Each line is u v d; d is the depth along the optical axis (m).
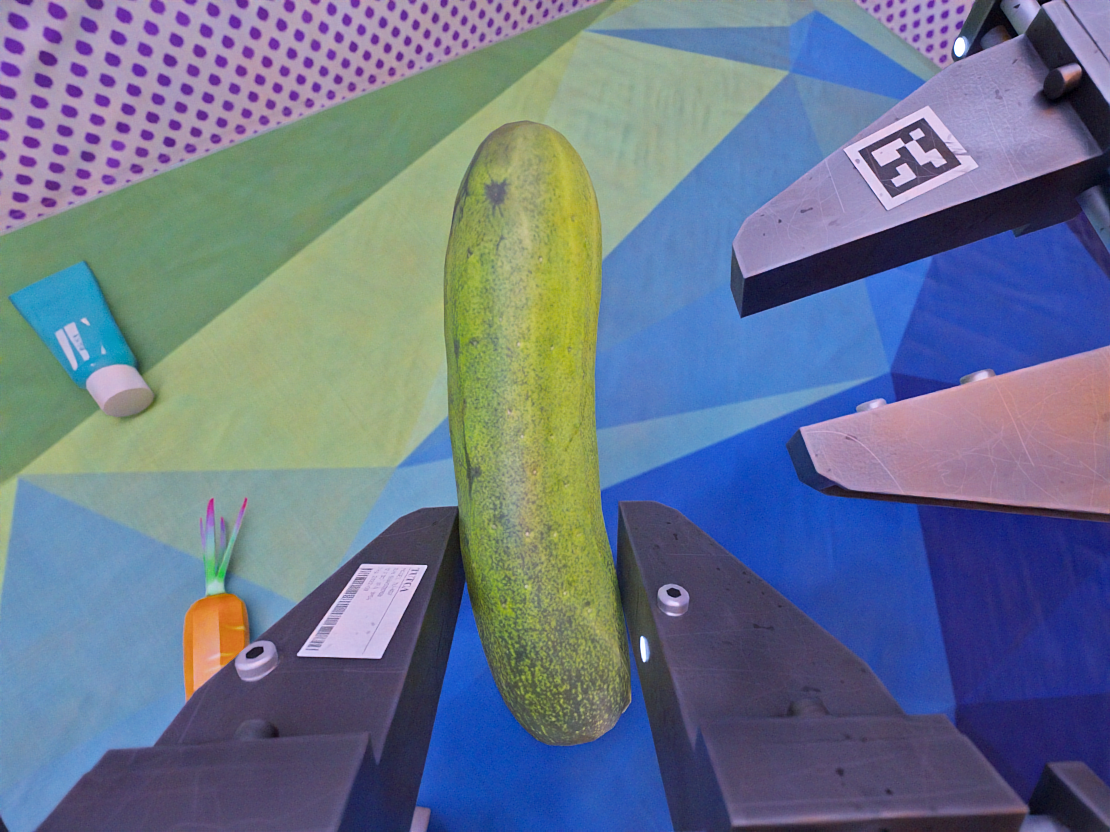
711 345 0.392
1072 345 0.445
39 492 0.290
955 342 0.428
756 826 0.055
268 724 0.068
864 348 0.412
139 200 0.370
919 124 0.111
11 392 0.309
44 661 0.262
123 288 0.343
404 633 0.090
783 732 0.064
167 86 0.345
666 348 0.386
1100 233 0.111
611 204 0.432
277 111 0.406
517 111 0.457
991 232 0.122
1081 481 0.090
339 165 0.407
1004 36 0.123
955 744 0.062
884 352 0.413
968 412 0.097
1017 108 0.106
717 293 0.412
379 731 0.072
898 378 0.406
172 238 0.362
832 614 0.328
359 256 0.378
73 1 0.285
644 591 0.101
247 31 0.351
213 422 0.319
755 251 0.117
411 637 0.089
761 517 0.346
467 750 0.273
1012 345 0.436
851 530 0.351
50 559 0.279
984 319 0.442
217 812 0.056
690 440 0.360
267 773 0.060
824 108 0.520
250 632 0.279
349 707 0.076
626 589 0.125
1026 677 0.330
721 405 0.374
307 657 0.086
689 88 0.503
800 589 0.331
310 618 0.095
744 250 0.118
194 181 0.383
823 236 0.113
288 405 0.329
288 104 0.407
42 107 0.311
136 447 0.307
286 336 0.347
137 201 0.369
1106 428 0.090
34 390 0.311
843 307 0.425
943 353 0.422
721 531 0.338
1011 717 0.319
